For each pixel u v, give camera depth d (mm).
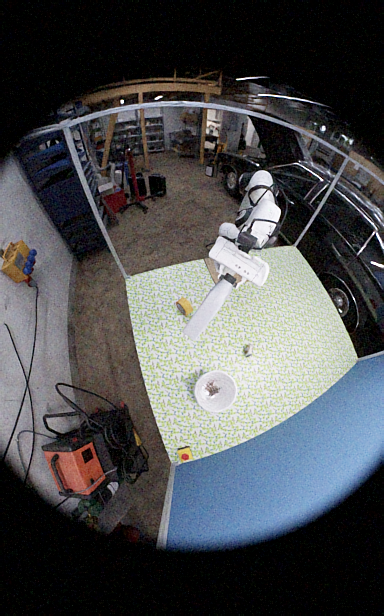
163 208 2709
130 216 2588
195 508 294
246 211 475
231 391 707
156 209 2691
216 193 3084
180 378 887
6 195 586
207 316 544
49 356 1069
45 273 1248
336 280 1506
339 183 1139
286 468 364
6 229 670
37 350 936
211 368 919
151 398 827
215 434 753
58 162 841
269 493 275
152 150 4704
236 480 407
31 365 752
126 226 2455
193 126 3560
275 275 1240
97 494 448
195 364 925
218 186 3275
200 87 1645
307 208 1495
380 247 896
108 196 2273
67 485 375
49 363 1039
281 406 822
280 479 320
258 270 475
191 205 2785
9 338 666
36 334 974
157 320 1029
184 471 573
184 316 1050
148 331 995
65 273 1680
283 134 1705
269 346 987
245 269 483
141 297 1093
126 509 734
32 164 688
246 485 358
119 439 971
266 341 1001
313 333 1036
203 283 1164
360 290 1157
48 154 709
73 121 227
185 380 883
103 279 1977
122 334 1685
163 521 231
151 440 1242
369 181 3562
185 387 866
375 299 1006
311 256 1706
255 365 933
